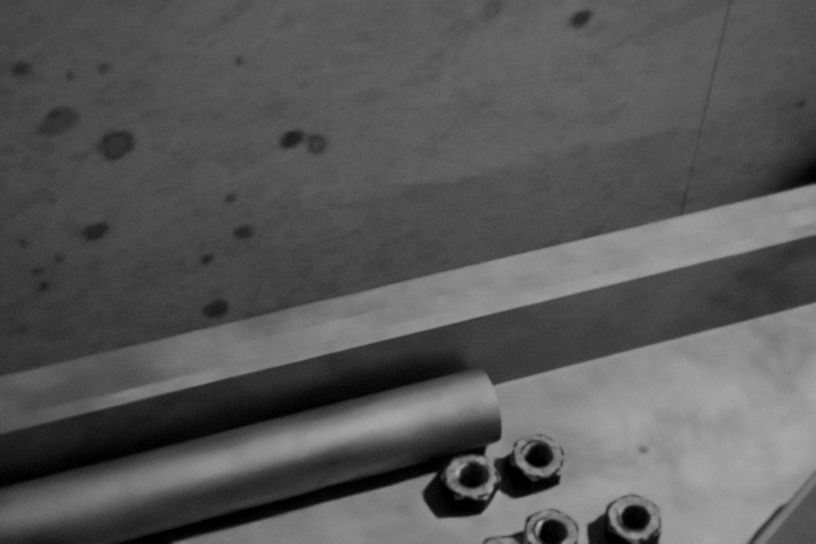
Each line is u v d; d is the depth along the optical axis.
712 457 0.552
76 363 0.570
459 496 0.529
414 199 0.600
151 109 0.527
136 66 0.512
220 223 0.576
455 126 0.580
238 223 0.579
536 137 0.598
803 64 0.618
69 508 0.503
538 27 0.558
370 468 0.529
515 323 0.547
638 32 0.576
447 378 0.541
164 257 0.579
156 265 0.581
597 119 0.602
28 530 0.499
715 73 0.605
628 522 0.534
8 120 0.511
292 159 0.565
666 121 0.616
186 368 0.564
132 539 0.523
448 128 0.579
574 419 0.561
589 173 0.623
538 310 0.546
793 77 0.622
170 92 0.525
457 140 0.585
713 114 0.622
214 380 0.517
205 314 0.608
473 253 0.634
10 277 0.561
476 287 0.592
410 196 0.599
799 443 0.557
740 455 0.553
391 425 0.528
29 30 0.489
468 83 0.566
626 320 0.567
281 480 0.519
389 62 0.547
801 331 0.590
